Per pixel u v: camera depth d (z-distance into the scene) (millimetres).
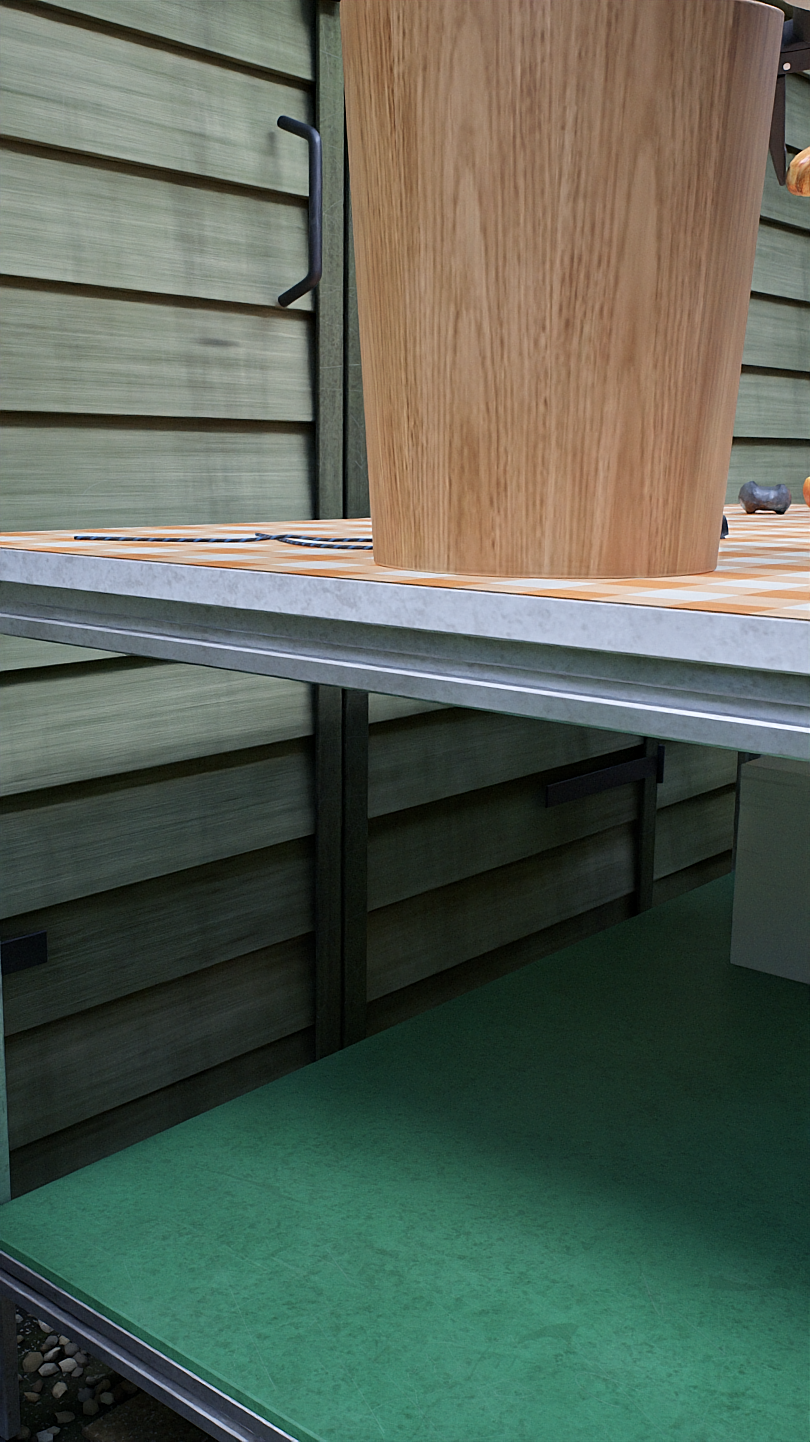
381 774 1719
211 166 1398
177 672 1460
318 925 1645
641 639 623
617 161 693
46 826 1359
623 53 680
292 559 856
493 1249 1060
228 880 1552
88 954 1413
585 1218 1105
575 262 703
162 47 1350
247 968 1596
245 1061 1609
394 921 1782
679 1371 921
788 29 1183
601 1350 942
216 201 1421
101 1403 1236
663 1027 1478
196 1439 1185
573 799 2020
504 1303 993
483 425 731
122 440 1371
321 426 1543
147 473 1394
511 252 706
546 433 724
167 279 1375
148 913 1469
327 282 1522
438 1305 990
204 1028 1548
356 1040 1721
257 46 1424
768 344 2332
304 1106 1289
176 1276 1021
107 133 1303
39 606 945
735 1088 1337
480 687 698
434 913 1841
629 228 702
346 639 753
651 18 679
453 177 709
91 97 1289
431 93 706
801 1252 1062
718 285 738
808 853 1583
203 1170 1172
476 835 1882
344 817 1658
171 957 1493
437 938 1846
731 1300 1000
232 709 1518
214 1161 1187
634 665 639
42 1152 1405
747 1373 920
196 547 952
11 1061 1365
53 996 1382
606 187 695
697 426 751
